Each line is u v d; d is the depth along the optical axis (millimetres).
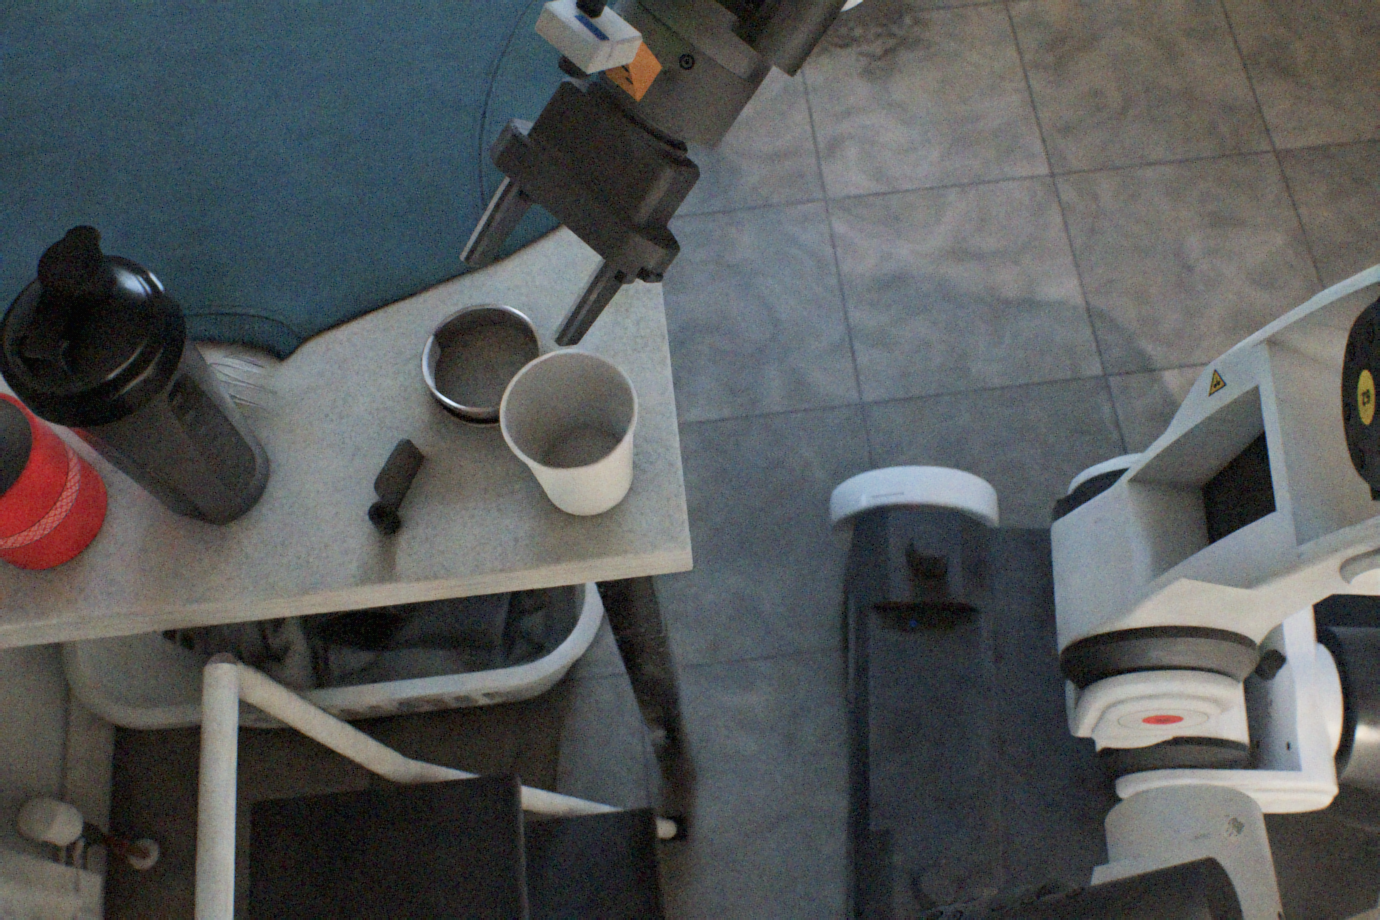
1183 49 2006
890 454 1748
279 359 894
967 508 1516
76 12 1023
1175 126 1948
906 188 1919
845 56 2021
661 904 1297
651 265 733
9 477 857
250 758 1611
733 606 1670
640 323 895
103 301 674
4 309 913
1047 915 509
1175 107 1962
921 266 1864
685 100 692
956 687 1423
